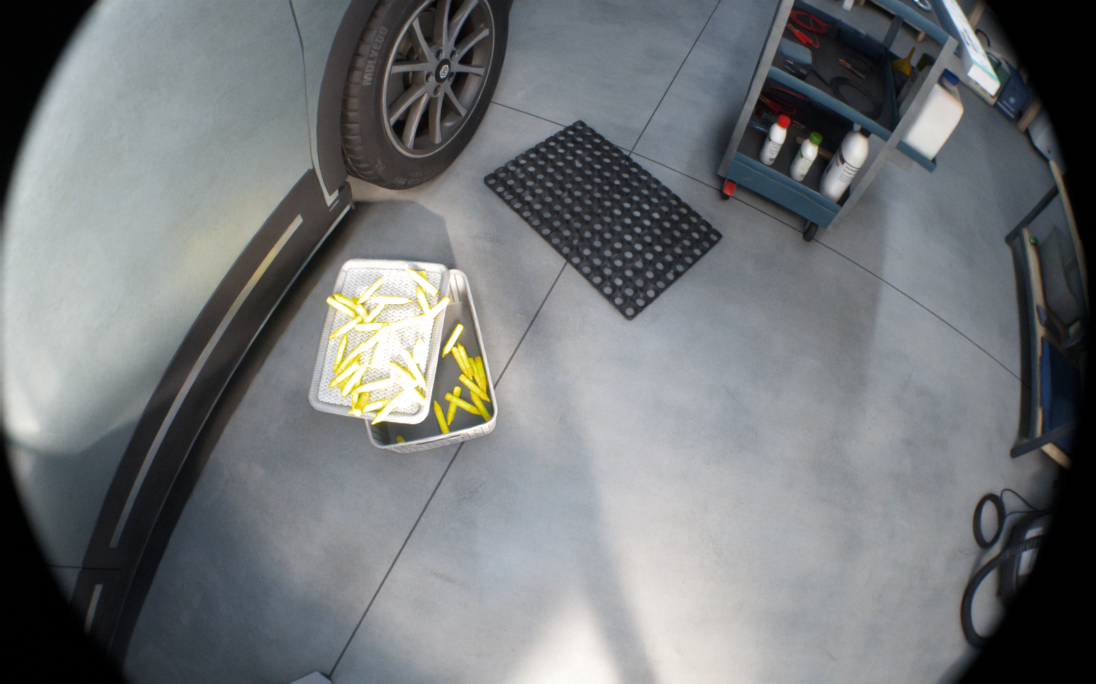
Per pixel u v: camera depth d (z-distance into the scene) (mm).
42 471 440
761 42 1856
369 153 1065
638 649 930
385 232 1374
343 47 792
